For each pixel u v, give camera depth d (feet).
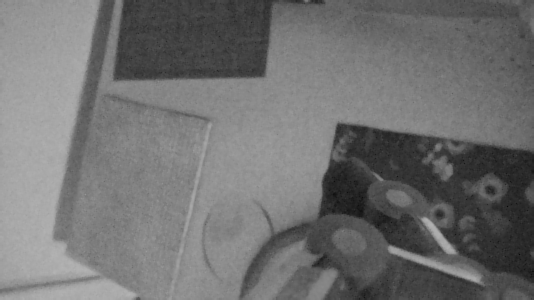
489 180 1.245
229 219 1.730
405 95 1.408
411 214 0.461
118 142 2.115
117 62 2.204
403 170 1.378
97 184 2.167
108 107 2.184
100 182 2.156
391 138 1.409
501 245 1.212
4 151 2.143
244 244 1.679
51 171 2.344
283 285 0.278
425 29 1.396
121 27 2.216
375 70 1.471
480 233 1.243
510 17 1.178
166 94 1.995
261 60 1.725
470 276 0.309
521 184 1.202
